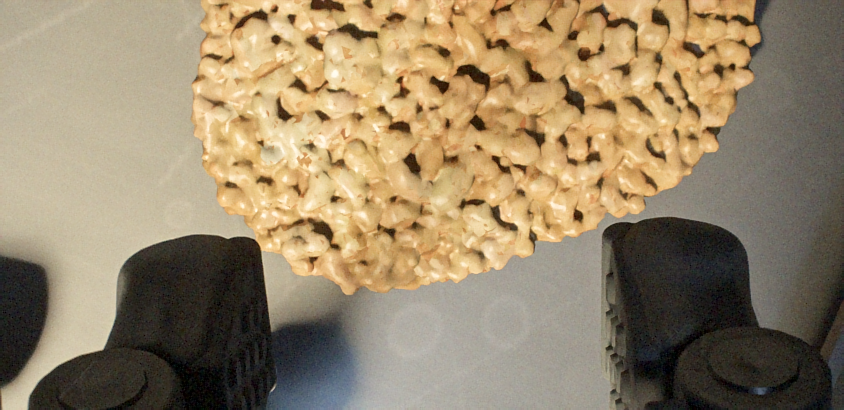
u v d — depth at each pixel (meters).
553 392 0.242
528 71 0.228
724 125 0.243
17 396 0.227
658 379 0.137
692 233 0.149
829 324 0.249
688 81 0.234
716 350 0.133
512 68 0.226
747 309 0.141
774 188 0.245
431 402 0.238
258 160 0.222
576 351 0.242
